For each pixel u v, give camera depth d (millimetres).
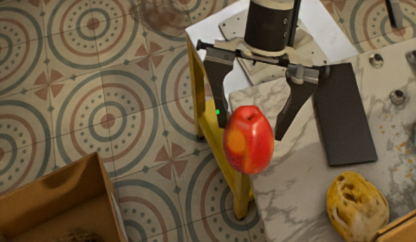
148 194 1463
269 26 526
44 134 1575
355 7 1793
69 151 1542
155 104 1617
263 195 662
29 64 1712
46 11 1829
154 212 1435
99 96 1639
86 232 1375
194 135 1555
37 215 1378
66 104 1628
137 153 1531
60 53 1732
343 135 694
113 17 1807
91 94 1644
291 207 652
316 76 560
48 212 1395
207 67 570
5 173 1512
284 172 677
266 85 749
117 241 1392
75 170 1300
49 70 1697
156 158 1520
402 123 709
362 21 1760
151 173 1496
